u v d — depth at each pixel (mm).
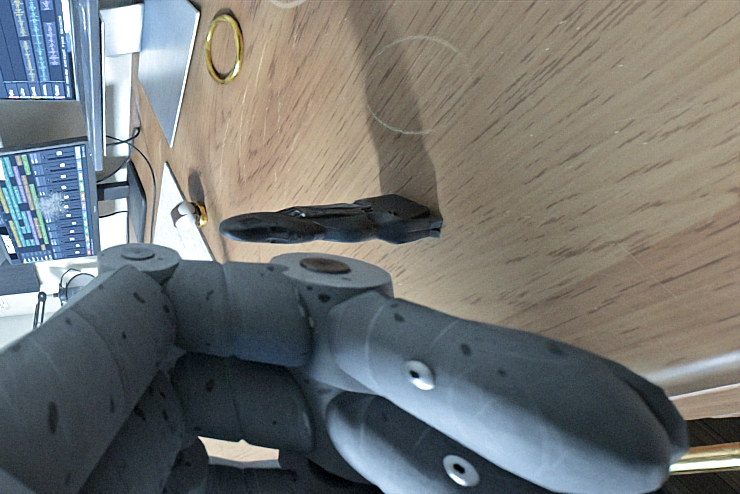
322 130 228
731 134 88
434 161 161
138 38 627
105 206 1183
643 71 100
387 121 182
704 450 160
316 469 54
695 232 96
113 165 1044
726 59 88
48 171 828
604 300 114
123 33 618
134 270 56
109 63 805
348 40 199
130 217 1018
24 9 603
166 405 56
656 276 103
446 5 147
